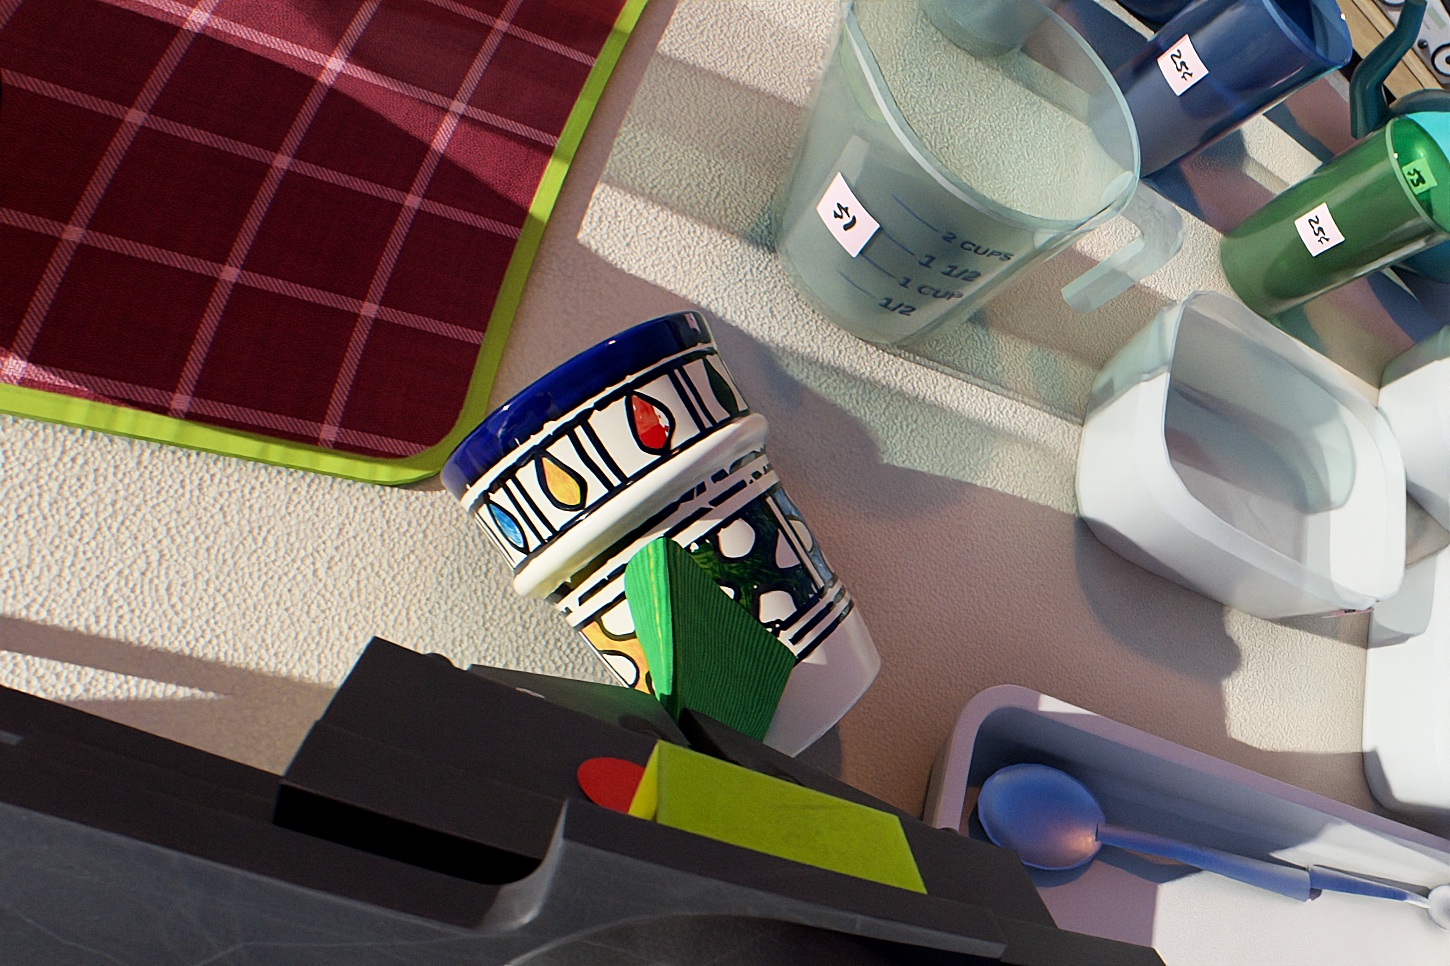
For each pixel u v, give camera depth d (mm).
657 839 59
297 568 135
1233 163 495
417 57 146
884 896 77
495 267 176
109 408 92
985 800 303
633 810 69
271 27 110
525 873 57
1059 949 111
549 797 64
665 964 55
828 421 277
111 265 89
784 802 77
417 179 153
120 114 84
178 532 109
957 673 312
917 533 304
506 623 183
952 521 317
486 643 178
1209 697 421
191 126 99
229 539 120
